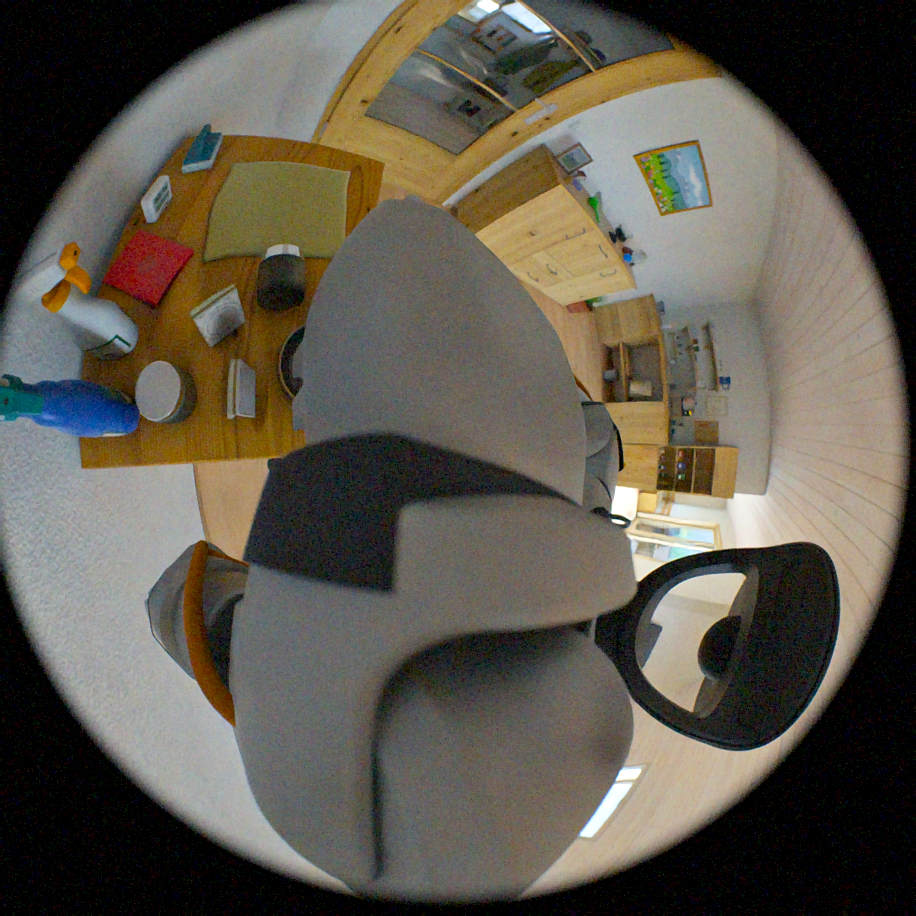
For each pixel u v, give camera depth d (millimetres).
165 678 144
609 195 1053
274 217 260
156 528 347
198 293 218
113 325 104
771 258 632
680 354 2482
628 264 1502
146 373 149
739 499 2779
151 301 165
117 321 109
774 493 1275
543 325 65
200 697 213
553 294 2030
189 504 615
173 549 415
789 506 886
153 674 119
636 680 67
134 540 239
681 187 679
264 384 299
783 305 732
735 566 72
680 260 1461
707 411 2254
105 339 101
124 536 207
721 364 1910
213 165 152
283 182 249
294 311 314
